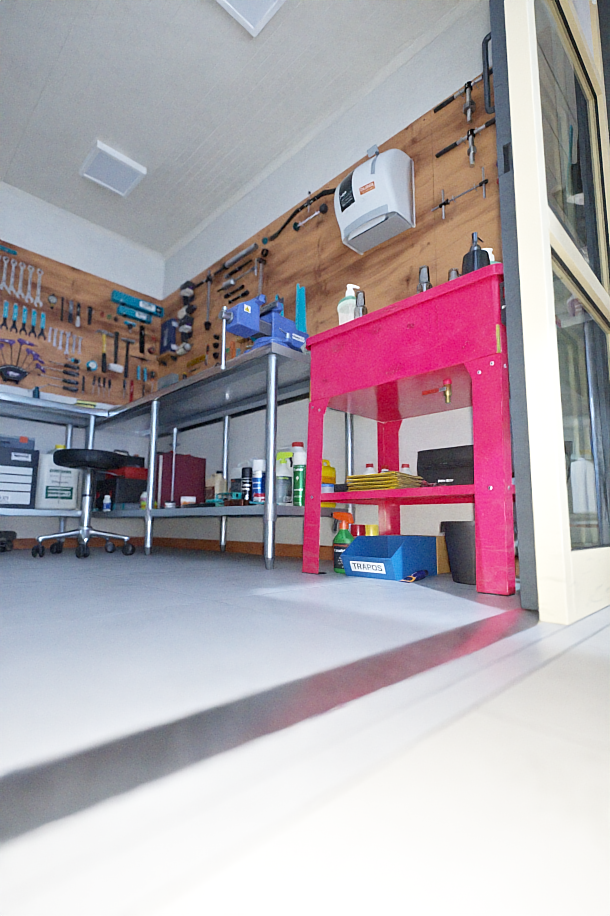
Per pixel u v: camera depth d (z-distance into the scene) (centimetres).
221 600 99.7
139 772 29.9
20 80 228.3
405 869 22.1
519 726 38.1
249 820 25.7
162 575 146.9
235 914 19.5
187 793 28.2
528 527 89.5
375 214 193.5
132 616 81.8
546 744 35.0
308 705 41.1
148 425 325.5
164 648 61.0
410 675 50.5
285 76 225.1
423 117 202.2
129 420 310.2
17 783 28.4
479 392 121.0
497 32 104.5
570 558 81.4
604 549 98.9
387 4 193.6
